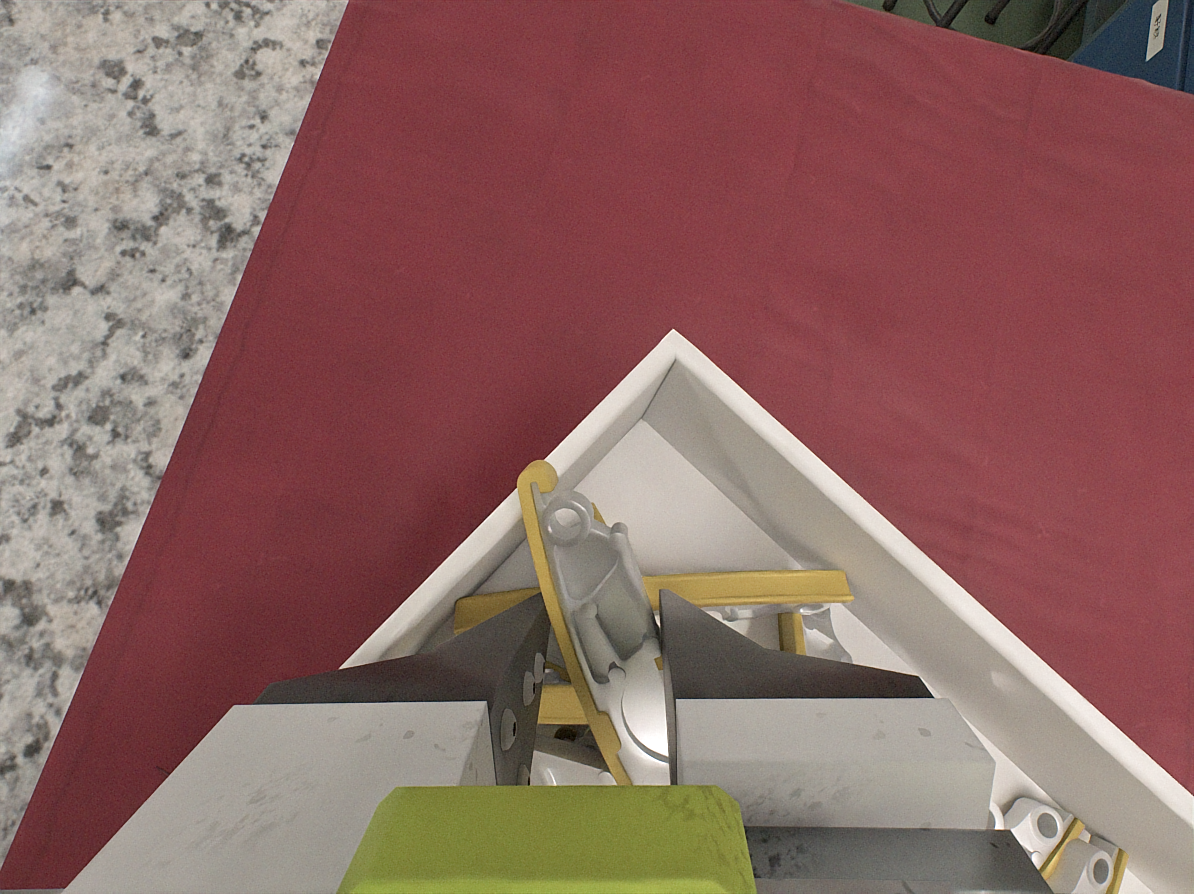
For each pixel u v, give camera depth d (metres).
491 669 0.099
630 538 0.204
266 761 0.078
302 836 0.067
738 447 0.163
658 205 0.265
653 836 0.052
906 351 0.260
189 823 0.069
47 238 0.244
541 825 0.053
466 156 0.262
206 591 0.223
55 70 0.257
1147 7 0.840
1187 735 0.238
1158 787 0.136
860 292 0.264
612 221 0.262
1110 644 0.243
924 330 0.262
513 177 0.262
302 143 0.258
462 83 0.269
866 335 0.260
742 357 0.254
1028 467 0.254
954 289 0.267
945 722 0.079
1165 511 0.255
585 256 0.257
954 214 0.274
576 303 0.253
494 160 0.263
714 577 0.169
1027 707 0.153
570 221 0.260
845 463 0.249
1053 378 0.262
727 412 0.150
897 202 0.273
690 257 0.261
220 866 0.064
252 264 0.247
